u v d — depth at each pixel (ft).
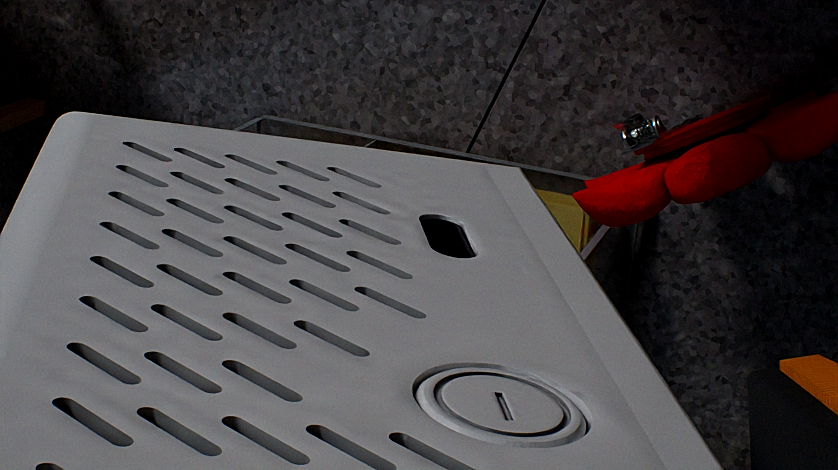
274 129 1.082
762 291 0.967
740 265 0.968
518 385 0.247
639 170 0.820
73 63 1.139
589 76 0.966
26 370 0.217
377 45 1.023
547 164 1.001
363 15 1.019
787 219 0.943
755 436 0.224
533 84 0.985
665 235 0.983
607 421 0.238
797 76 0.907
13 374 0.214
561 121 0.986
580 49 0.962
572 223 0.953
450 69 1.006
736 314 0.981
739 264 0.968
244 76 1.077
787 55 0.905
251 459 0.203
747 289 0.971
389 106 1.036
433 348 0.256
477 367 0.254
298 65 1.055
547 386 0.248
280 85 1.067
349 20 1.025
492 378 0.248
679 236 0.979
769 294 0.966
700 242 0.974
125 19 1.104
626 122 0.819
